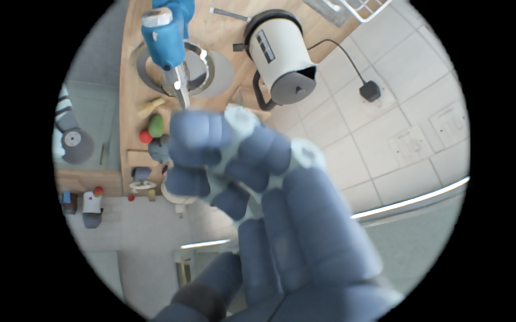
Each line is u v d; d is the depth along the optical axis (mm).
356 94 507
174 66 230
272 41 427
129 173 1168
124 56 464
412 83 417
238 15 443
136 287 1319
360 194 512
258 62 465
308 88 445
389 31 460
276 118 841
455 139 329
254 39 467
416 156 397
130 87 566
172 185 62
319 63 662
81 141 363
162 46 201
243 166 65
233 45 485
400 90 441
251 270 57
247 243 63
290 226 53
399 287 178
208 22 447
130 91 581
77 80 1309
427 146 379
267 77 436
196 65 560
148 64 511
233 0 410
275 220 56
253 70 634
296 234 51
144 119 729
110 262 1091
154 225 1652
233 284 59
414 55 410
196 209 1675
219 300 51
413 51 411
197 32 464
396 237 187
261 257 59
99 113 1295
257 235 64
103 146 1178
